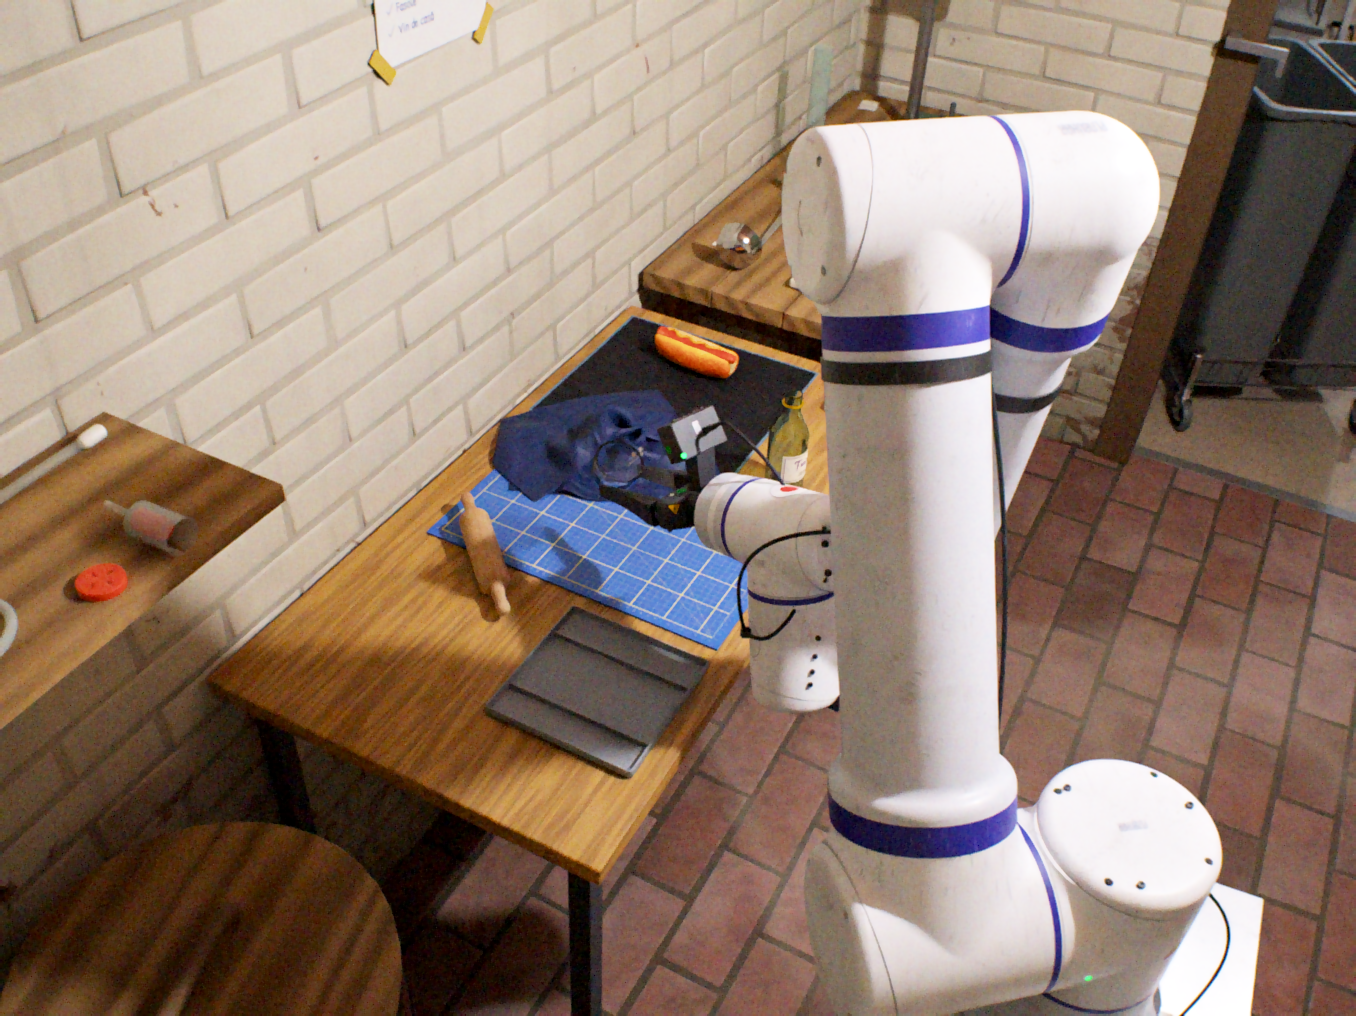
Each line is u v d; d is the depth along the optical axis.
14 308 1.120
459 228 1.702
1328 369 3.215
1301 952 2.108
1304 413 3.364
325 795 1.886
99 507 1.136
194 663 1.511
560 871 2.193
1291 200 2.898
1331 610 2.771
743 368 2.088
